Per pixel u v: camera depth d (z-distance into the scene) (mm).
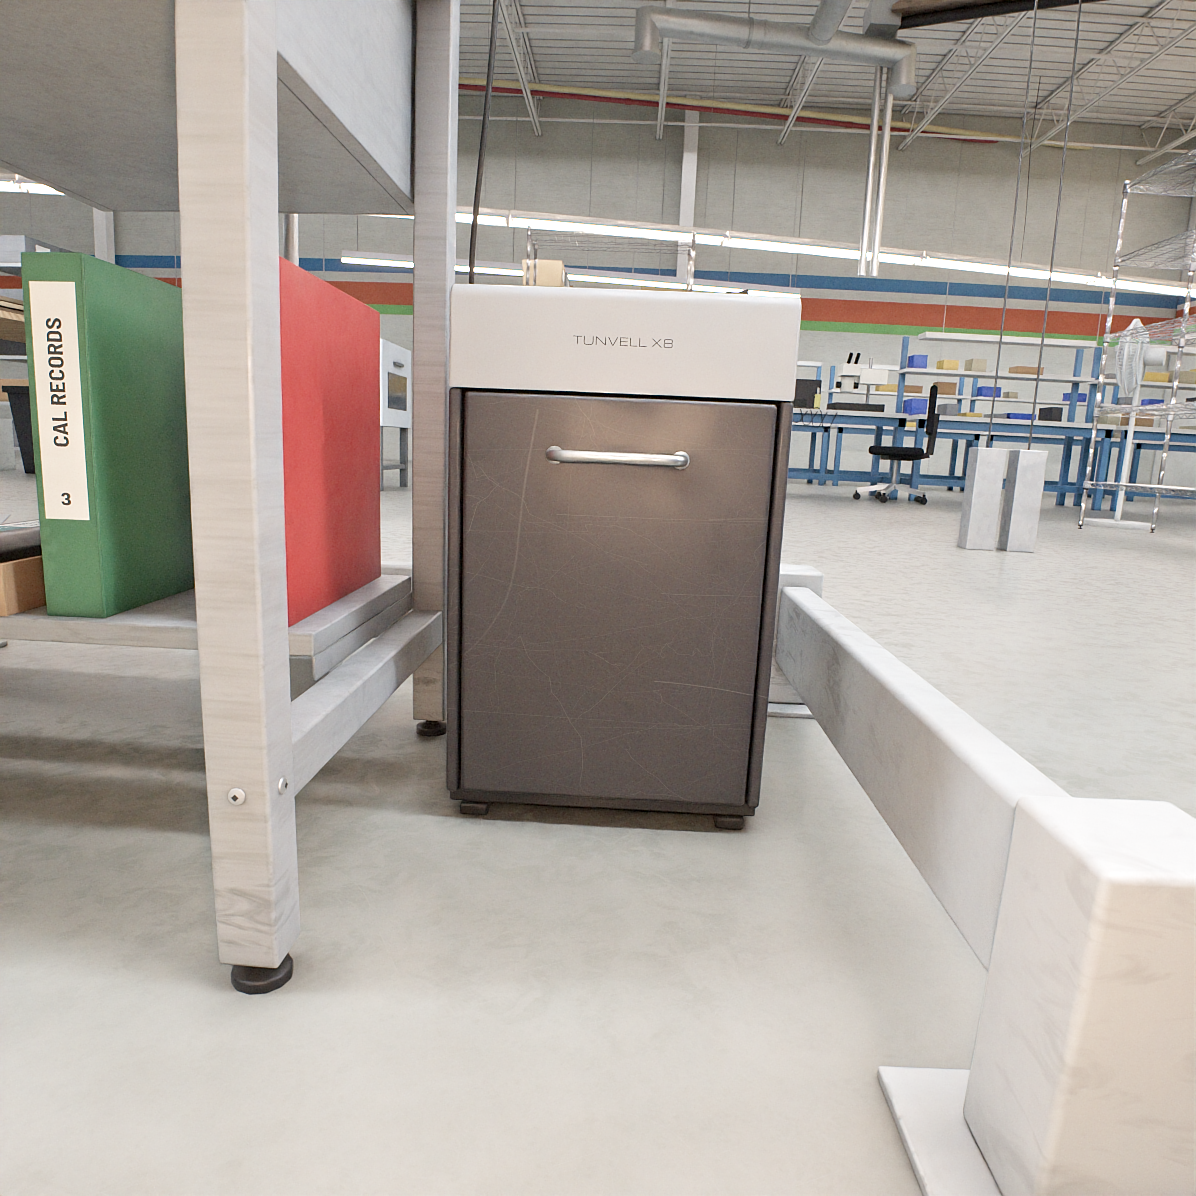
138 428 702
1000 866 443
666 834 759
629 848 729
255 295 435
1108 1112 336
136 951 548
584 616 725
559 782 756
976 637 1675
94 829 713
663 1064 470
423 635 863
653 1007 520
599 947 581
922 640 1626
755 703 740
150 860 667
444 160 857
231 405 441
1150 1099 334
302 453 676
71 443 639
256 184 427
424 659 872
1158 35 9115
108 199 893
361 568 854
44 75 573
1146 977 323
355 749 932
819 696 869
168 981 520
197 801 780
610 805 778
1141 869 319
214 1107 422
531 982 539
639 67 10820
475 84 11551
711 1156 408
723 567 712
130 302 679
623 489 702
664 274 12317
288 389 639
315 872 664
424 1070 457
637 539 710
